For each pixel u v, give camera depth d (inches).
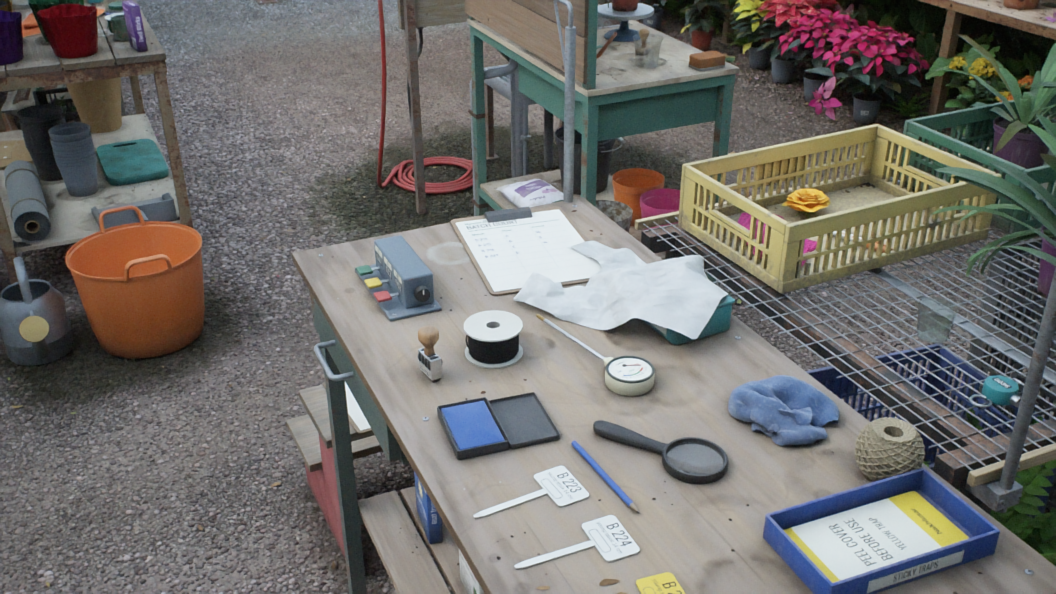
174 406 118.17
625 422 57.32
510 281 71.40
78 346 129.84
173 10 279.32
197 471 108.01
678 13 265.22
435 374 60.58
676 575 47.11
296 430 100.35
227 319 135.35
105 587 93.81
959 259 148.01
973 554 47.59
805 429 55.32
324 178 176.37
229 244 154.47
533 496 51.78
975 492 58.25
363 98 213.69
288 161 183.17
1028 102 85.63
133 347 125.51
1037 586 46.45
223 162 183.06
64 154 144.45
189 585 93.86
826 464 53.99
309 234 157.23
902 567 45.96
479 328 62.41
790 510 48.95
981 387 105.71
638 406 58.65
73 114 189.85
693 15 235.85
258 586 93.52
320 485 99.28
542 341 64.87
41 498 104.32
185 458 109.94
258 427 114.43
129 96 215.80
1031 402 54.29
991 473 57.08
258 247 153.52
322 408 89.74
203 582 94.01
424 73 228.61
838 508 50.24
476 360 62.76
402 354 63.69
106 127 170.82
